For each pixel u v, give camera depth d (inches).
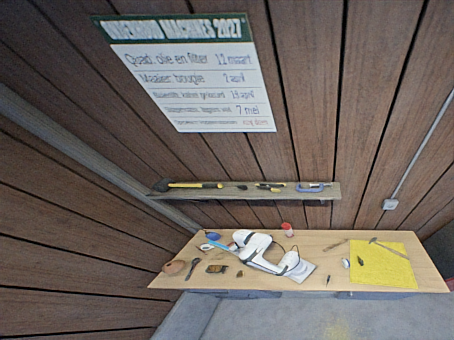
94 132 24.65
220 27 15.23
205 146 26.42
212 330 54.67
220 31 15.44
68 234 26.18
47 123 22.68
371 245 43.48
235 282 35.40
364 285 34.65
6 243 21.13
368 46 16.31
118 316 32.70
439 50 16.43
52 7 14.52
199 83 18.98
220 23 15.02
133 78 18.85
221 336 53.31
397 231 47.95
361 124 22.98
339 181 32.86
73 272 26.80
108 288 31.17
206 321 55.34
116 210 32.18
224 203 40.11
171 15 14.66
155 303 39.82
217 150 26.97
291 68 17.82
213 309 58.74
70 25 15.42
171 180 30.34
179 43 16.18
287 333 53.84
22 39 16.23
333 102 20.61
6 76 18.88
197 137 25.09
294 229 51.82
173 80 18.77
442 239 46.15
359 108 21.21
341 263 39.13
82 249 27.71
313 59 17.16
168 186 29.46
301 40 15.98
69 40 16.51
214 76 18.39
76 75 18.65
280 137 24.87
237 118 22.32
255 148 26.60
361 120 22.51
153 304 39.35
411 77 18.32
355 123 22.87
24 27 15.54
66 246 25.99
